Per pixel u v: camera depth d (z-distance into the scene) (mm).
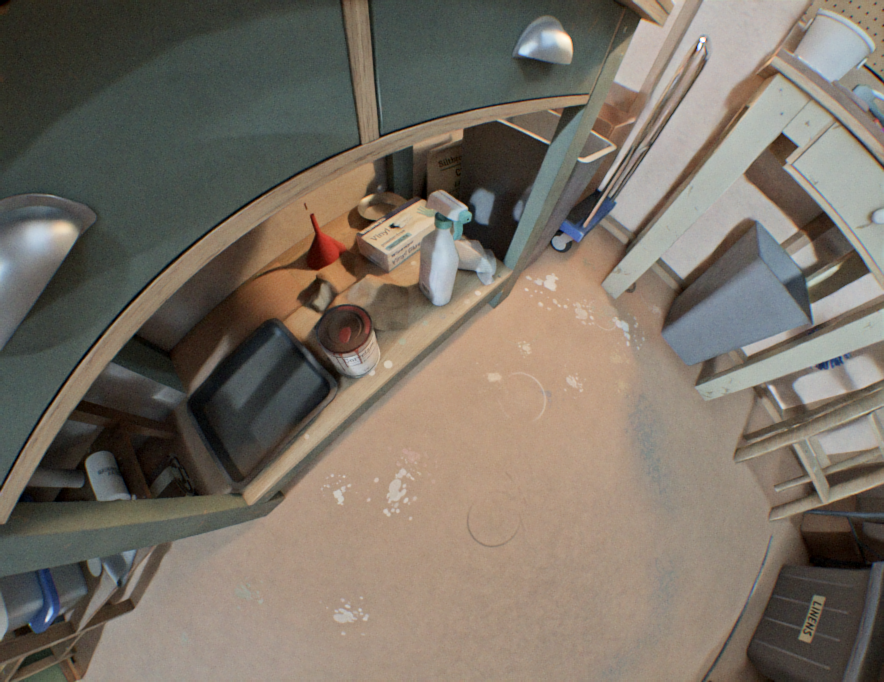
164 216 90
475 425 739
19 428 73
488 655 537
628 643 504
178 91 54
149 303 116
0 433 63
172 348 610
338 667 530
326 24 63
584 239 972
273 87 78
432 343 621
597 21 113
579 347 809
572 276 901
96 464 403
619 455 698
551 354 801
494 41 109
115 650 467
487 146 536
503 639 551
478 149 563
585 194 788
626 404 747
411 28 82
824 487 356
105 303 92
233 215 122
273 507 651
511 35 108
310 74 82
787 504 502
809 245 331
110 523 187
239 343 598
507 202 647
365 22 70
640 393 757
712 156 307
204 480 693
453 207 364
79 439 482
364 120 125
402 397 766
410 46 92
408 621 580
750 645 388
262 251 645
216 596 583
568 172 396
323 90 93
